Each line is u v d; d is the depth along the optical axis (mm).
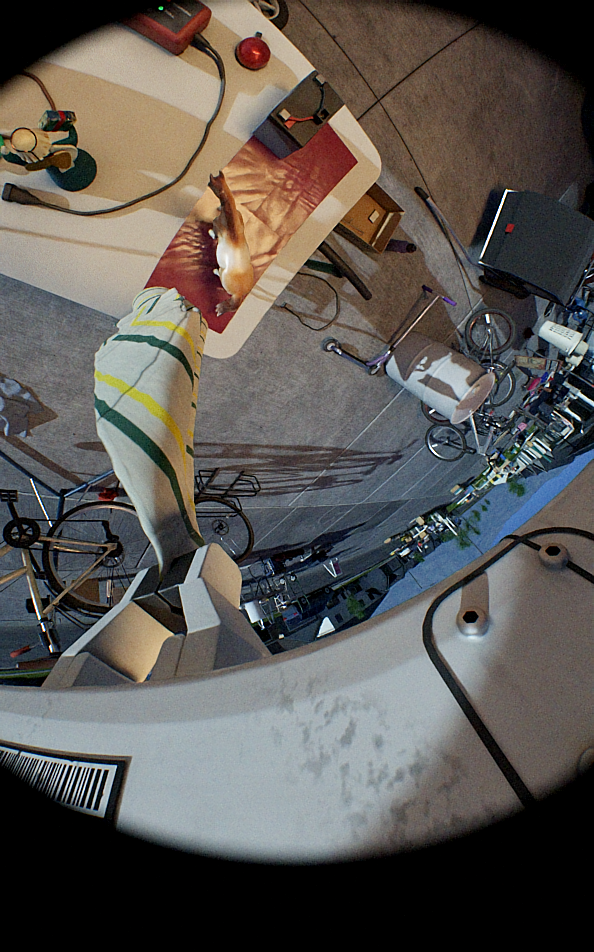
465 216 1230
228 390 1451
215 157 259
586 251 952
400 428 2911
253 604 3088
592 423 9468
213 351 507
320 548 5574
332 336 1520
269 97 210
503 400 2460
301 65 178
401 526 10256
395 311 1597
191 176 267
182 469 89
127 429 82
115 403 89
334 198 377
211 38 116
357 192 381
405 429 3004
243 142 255
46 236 226
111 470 1362
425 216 1146
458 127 757
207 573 55
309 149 294
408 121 702
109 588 883
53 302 715
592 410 11715
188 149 235
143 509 67
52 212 209
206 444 1664
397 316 1638
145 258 326
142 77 132
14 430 911
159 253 331
